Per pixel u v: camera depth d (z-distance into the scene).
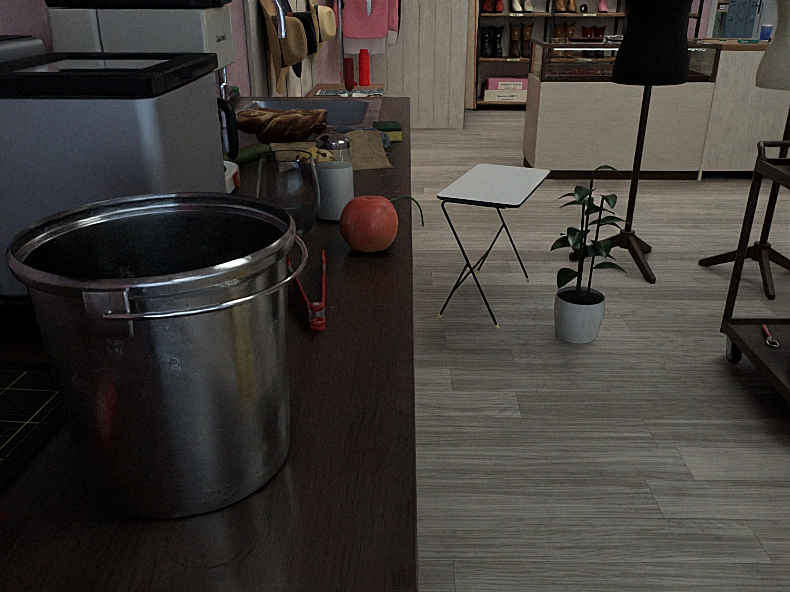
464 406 2.270
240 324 0.453
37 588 0.436
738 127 4.727
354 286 0.871
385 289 0.862
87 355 0.434
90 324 0.408
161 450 0.463
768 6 8.221
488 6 7.207
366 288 0.865
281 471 0.540
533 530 1.756
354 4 5.220
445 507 1.832
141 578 0.443
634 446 2.075
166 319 0.423
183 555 0.461
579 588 1.587
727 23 9.433
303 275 0.904
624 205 4.332
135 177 0.660
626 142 4.777
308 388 0.651
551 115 4.708
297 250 0.988
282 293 0.492
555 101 4.670
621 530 1.756
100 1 1.041
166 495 0.481
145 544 0.470
